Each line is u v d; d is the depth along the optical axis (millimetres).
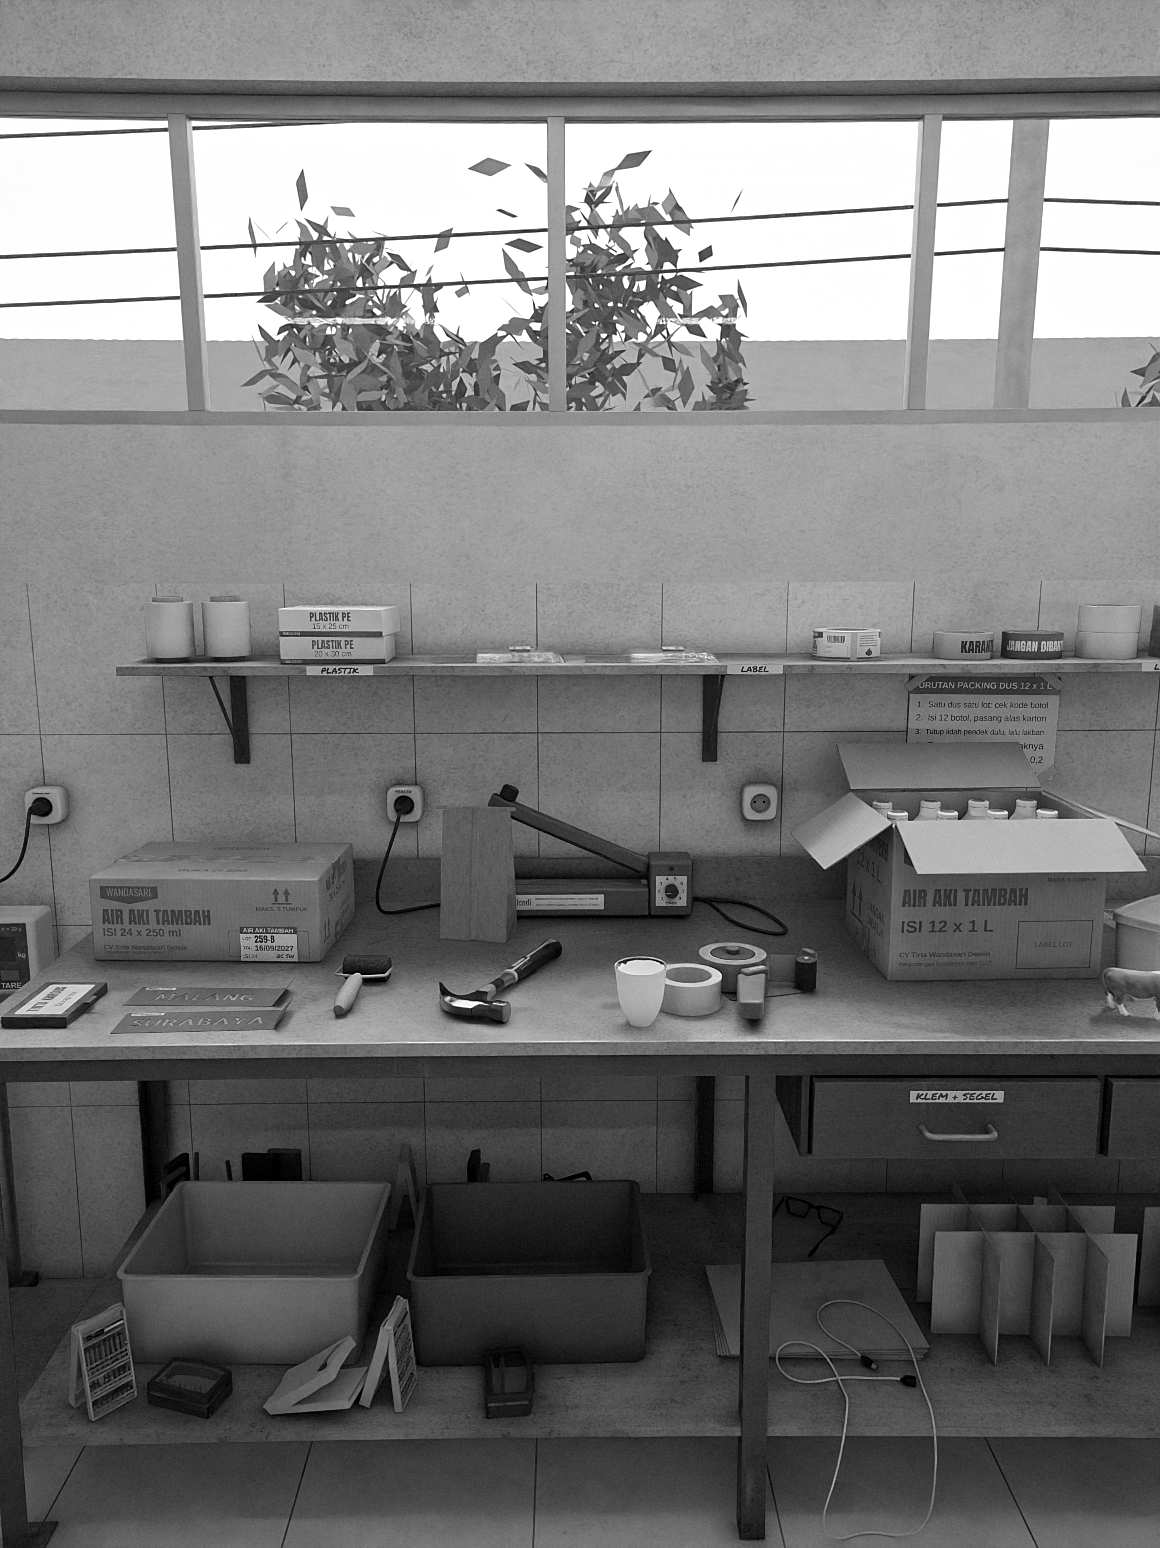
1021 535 2381
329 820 2476
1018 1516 2007
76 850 2483
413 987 2002
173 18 2202
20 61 2213
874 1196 2593
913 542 2382
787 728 2448
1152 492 2369
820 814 2230
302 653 2196
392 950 2189
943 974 2029
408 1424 1927
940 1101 1800
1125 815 2487
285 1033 1814
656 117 2305
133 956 2137
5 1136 2494
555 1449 2148
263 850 2300
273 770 2455
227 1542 1958
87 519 2361
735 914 2399
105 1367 1959
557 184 2322
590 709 2438
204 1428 1923
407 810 2393
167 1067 1797
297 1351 2059
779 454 2349
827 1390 2002
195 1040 1791
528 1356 2026
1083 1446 2162
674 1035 1801
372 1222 2328
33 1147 2602
